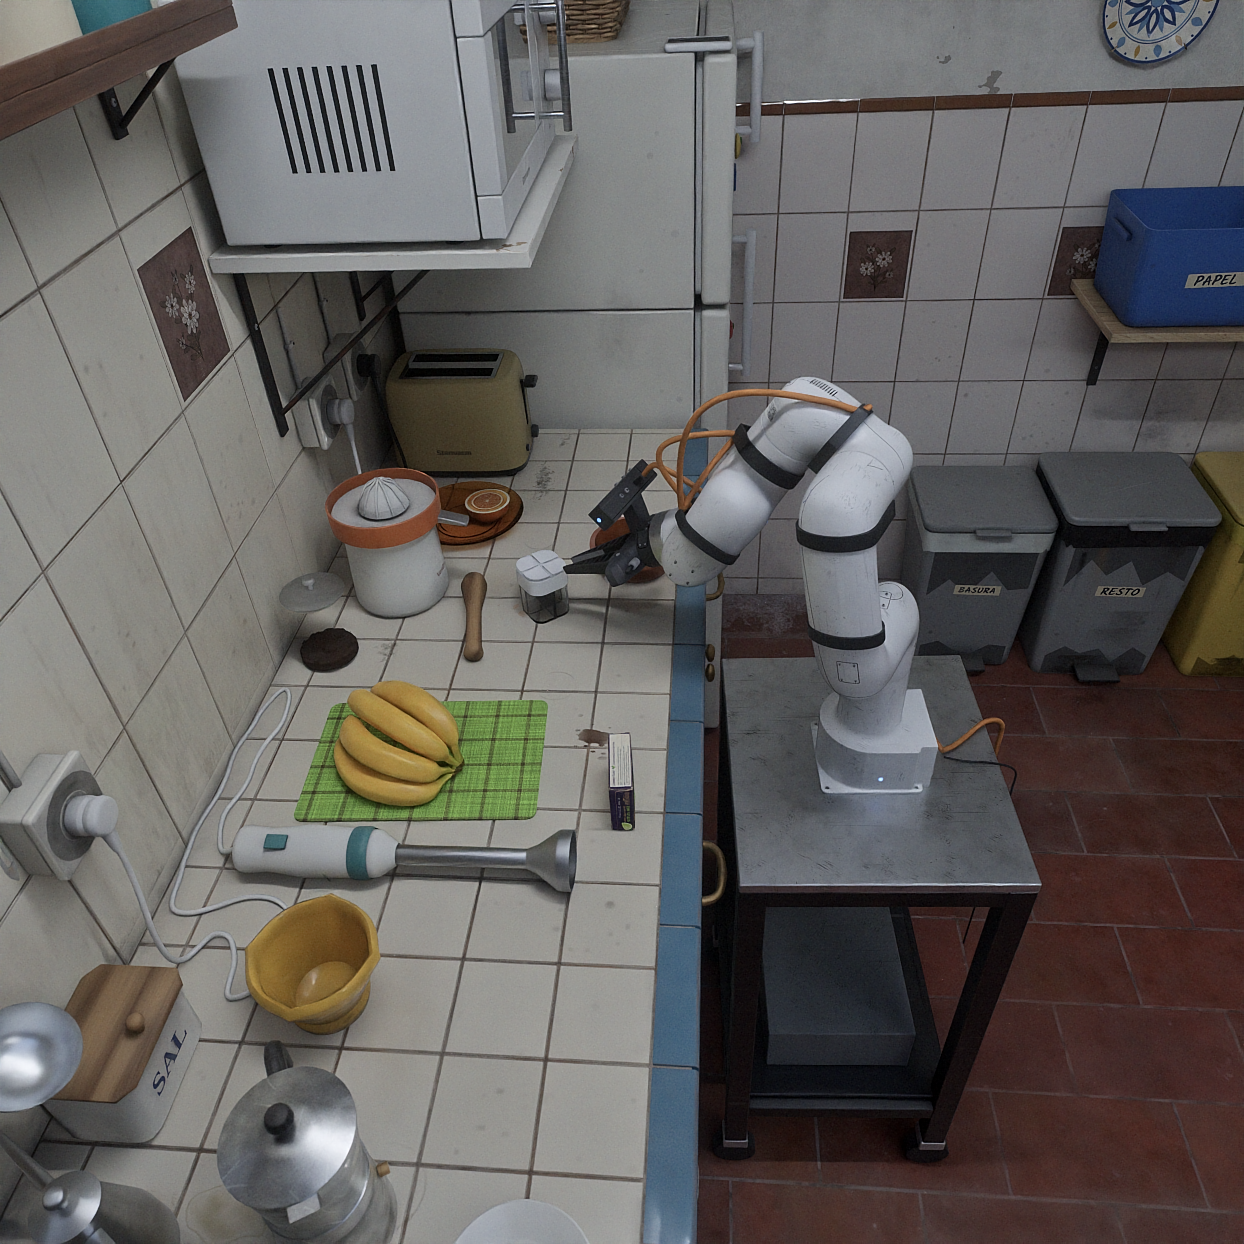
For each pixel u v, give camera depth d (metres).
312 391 1.428
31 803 0.842
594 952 1.018
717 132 1.553
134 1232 0.773
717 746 2.418
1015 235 2.176
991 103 2.010
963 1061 1.427
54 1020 0.803
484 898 1.075
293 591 1.326
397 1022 0.969
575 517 1.643
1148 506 2.250
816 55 1.985
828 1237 1.585
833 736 1.250
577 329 1.779
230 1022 0.977
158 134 1.072
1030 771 2.310
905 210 2.162
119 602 1.013
